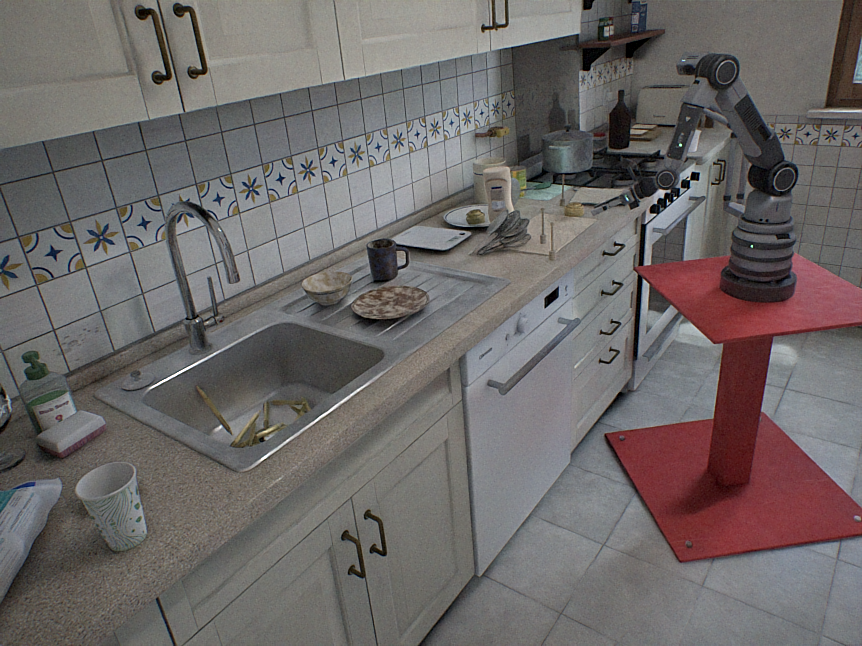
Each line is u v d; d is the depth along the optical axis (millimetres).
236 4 1139
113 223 1367
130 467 935
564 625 1782
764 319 1757
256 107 1599
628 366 2601
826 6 2915
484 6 1739
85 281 1343
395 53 1493
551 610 1829
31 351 1180
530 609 1838
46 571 908
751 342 1958
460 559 1726
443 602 1696
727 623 1747
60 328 1321
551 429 2034
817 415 2529
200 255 1554
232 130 1557
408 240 2007
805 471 2233
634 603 1828
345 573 1316
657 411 2638
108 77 990
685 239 2837
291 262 1794
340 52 1360
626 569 1936
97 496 937
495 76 2437
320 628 1286
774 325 1722
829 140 3107
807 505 2090
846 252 3255
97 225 1340
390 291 1676
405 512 1457
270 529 1124
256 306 1687
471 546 1764
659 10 3324
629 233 2318
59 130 946
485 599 1881
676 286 1993
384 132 1996
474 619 1823
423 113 2133
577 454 2435
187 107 1101
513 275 1732
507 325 1642
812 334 3093
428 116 2157
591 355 2229
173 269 1390
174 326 1532
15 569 886
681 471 2284
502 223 1853
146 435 1192
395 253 1763
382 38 1454
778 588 1833
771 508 2091
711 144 2911
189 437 1167
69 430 1163
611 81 3322
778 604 1787
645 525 2088
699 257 3229
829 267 3329
